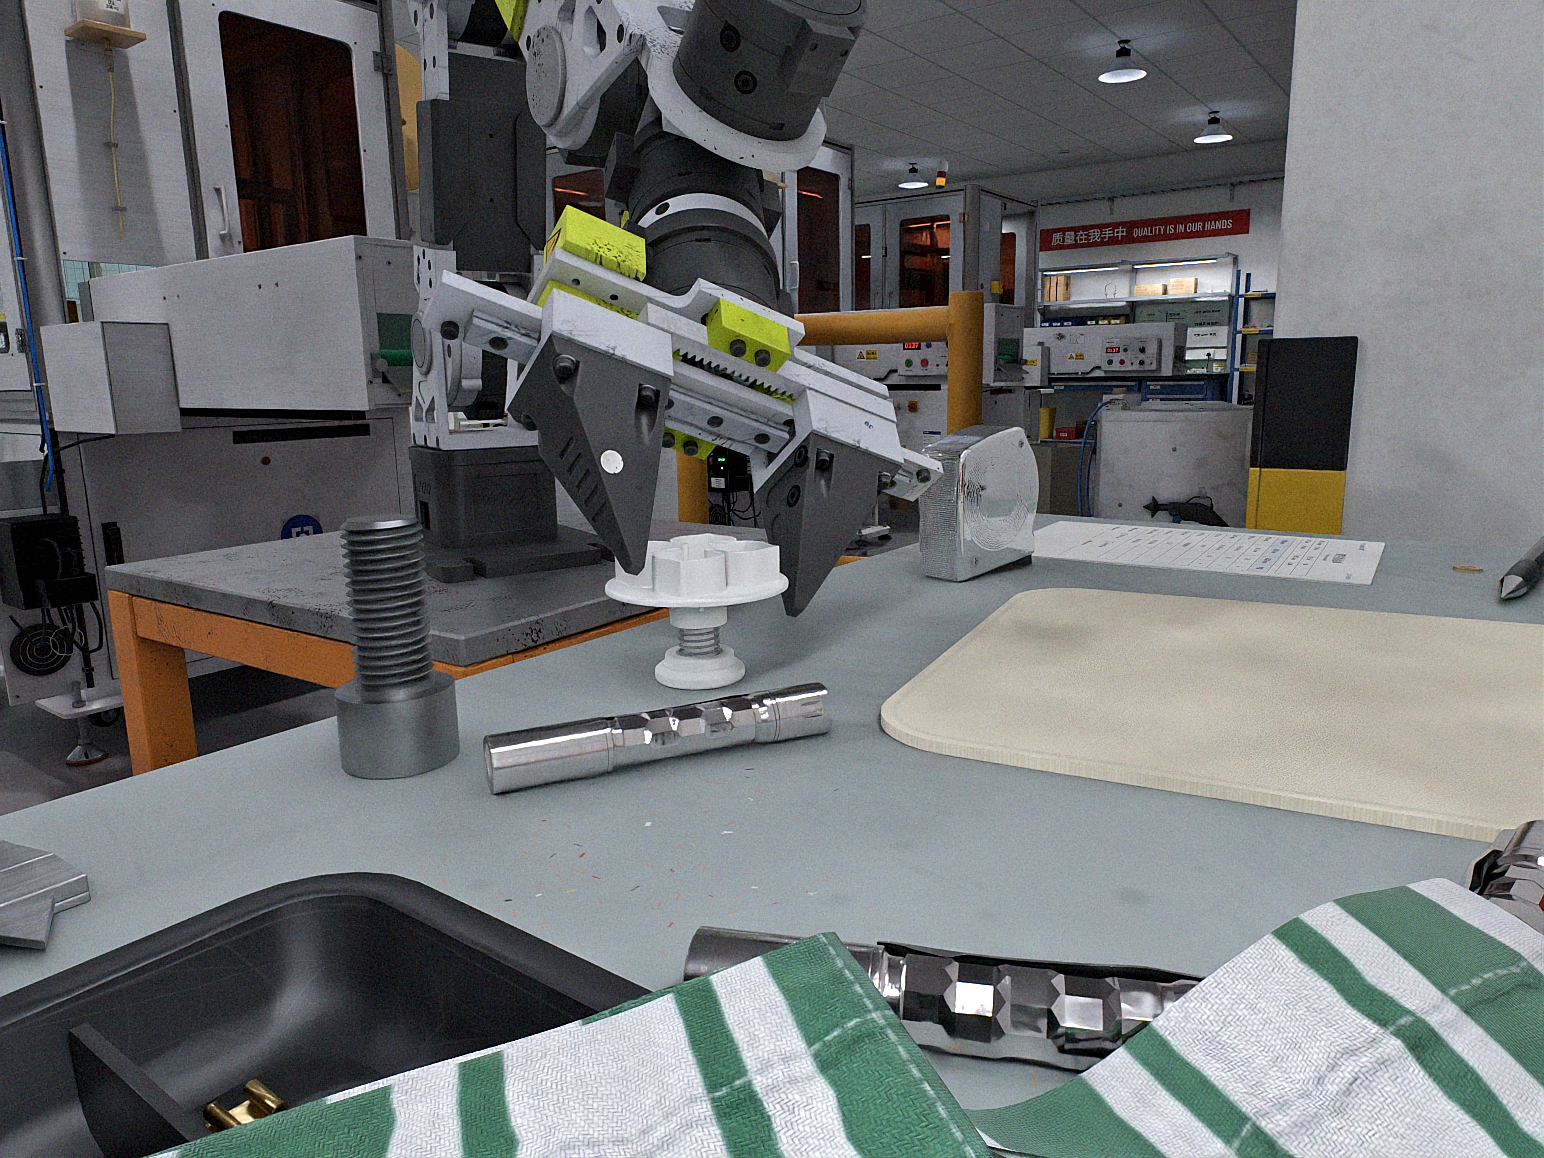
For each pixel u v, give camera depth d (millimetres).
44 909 189
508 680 339
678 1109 109
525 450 693
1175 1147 124
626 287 342
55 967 177
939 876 203
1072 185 10971
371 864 212
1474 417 717
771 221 446
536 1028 135
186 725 716
